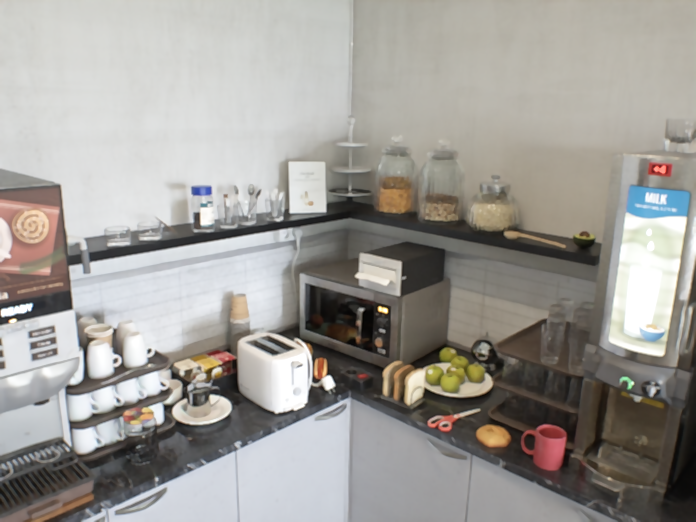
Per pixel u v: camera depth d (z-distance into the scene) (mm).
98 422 1625
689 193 1321
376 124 2599
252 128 2321
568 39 1955
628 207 1421
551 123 2048
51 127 1781
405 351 2251
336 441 2117
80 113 1835
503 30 2111
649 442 1621
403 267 2148
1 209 1226
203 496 1718
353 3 2571
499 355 2256
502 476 1717
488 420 1909
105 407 1683
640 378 1445
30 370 1333
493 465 1733
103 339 1756
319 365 2223
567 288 2103
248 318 2326
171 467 1622
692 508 1478
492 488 1749
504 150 2192
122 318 2065
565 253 1875
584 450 1641
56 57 1751
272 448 1889
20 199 1250
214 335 2369
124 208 2003
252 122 2315
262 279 2495
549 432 1698
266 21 2270
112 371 1698
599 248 1914
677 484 1578
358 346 2266
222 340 2403
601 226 1988
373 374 2228
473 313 2404
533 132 2100
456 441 1800
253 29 2235
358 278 2394
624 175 1427
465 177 2330
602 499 1516
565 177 2047
